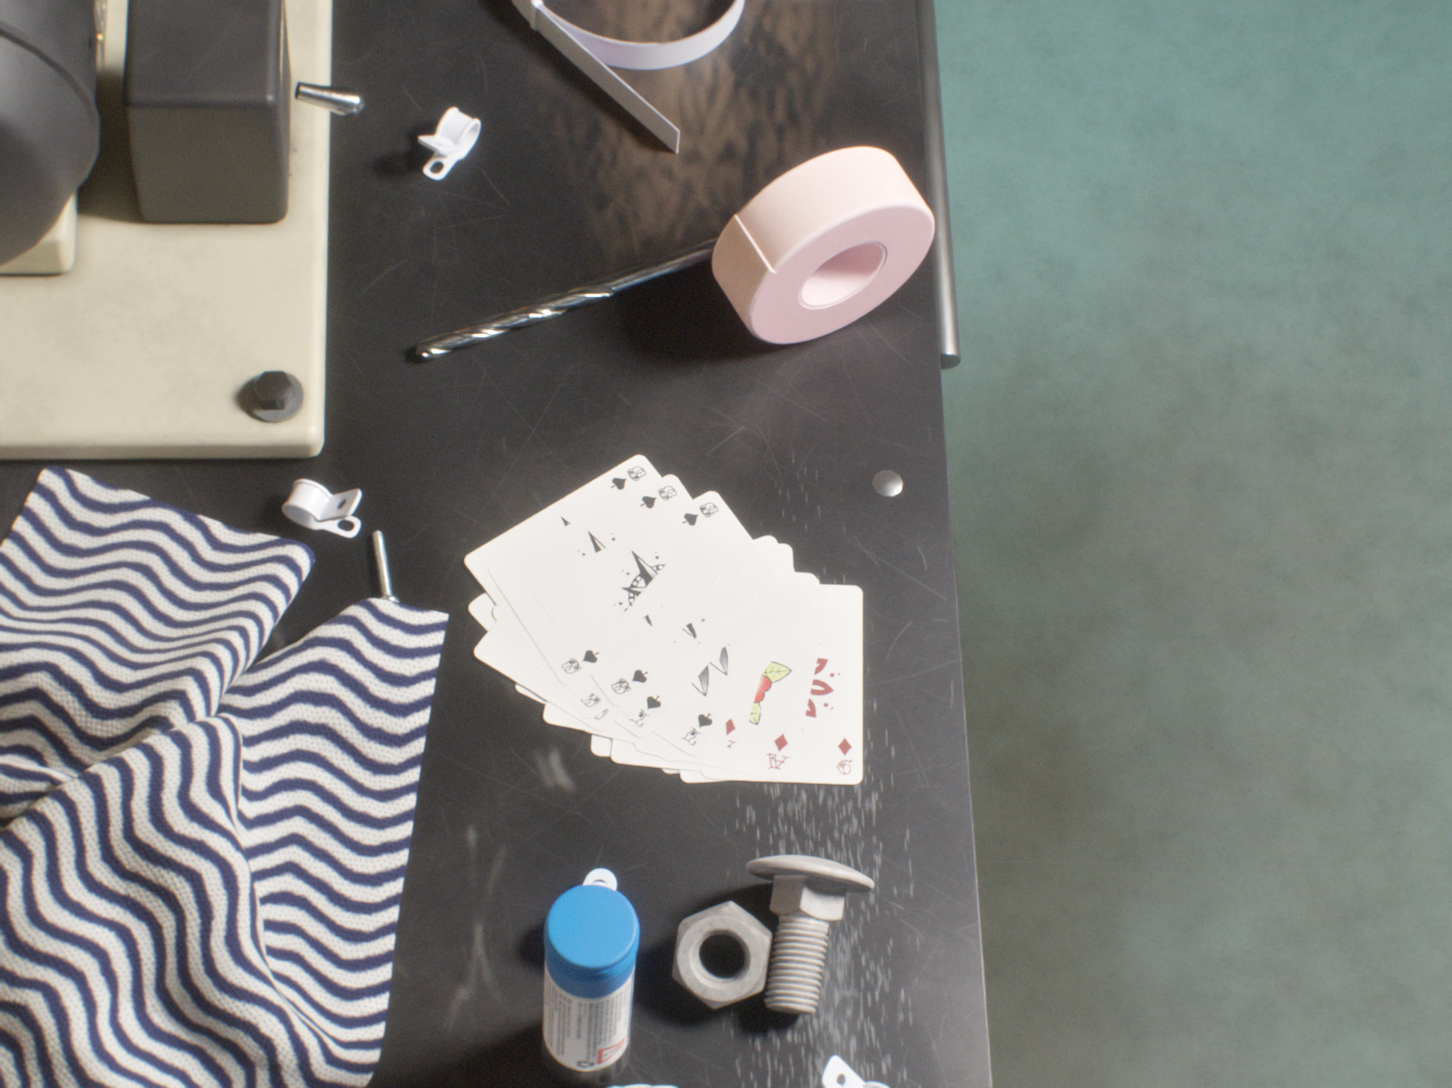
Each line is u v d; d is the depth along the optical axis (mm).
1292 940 2125
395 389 1218
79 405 1190
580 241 1249
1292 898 2137
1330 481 2269
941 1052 1120
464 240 1246
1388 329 2324
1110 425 2279
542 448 1210
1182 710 2190
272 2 1184
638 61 1279
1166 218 2353
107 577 1171
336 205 1250
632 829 1149
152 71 1168
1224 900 2134
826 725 1168
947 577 1196
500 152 1264
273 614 1159
